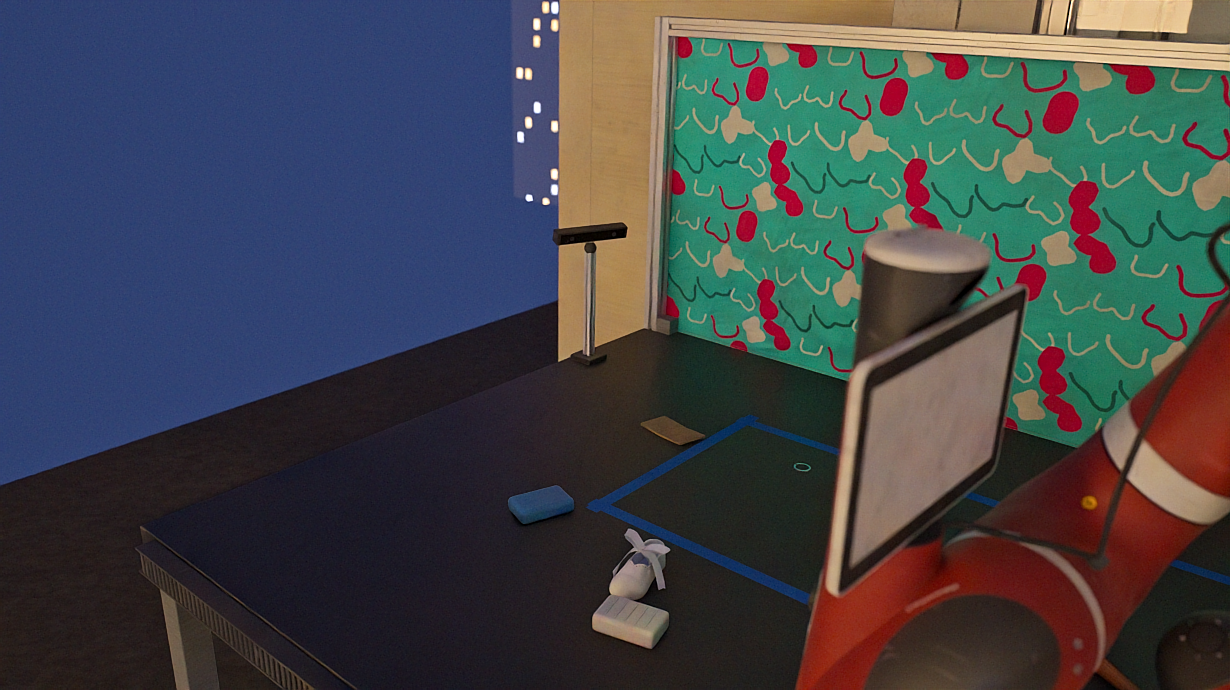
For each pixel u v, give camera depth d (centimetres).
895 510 65.9
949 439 70.0
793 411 194.8
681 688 117.4
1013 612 66.4
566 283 333.0
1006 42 169.0
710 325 231.2
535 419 188.6
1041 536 72.5
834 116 196.8
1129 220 166.3
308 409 403.0
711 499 160.7
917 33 177.7
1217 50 148.7
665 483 165.5
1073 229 172.6
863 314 66.6
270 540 146.2
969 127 179.9
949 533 152.3
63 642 259.9
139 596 279.8
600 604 132.9
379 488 161.8
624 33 290.3
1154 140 160.8
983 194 181.3
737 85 209.6
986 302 69.2
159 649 258.1
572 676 119.0
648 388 204.2
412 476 165.9
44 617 269.8
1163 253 164.2
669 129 222.5
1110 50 158.9
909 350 60.7
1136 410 74.3
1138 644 127.3
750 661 122.4
